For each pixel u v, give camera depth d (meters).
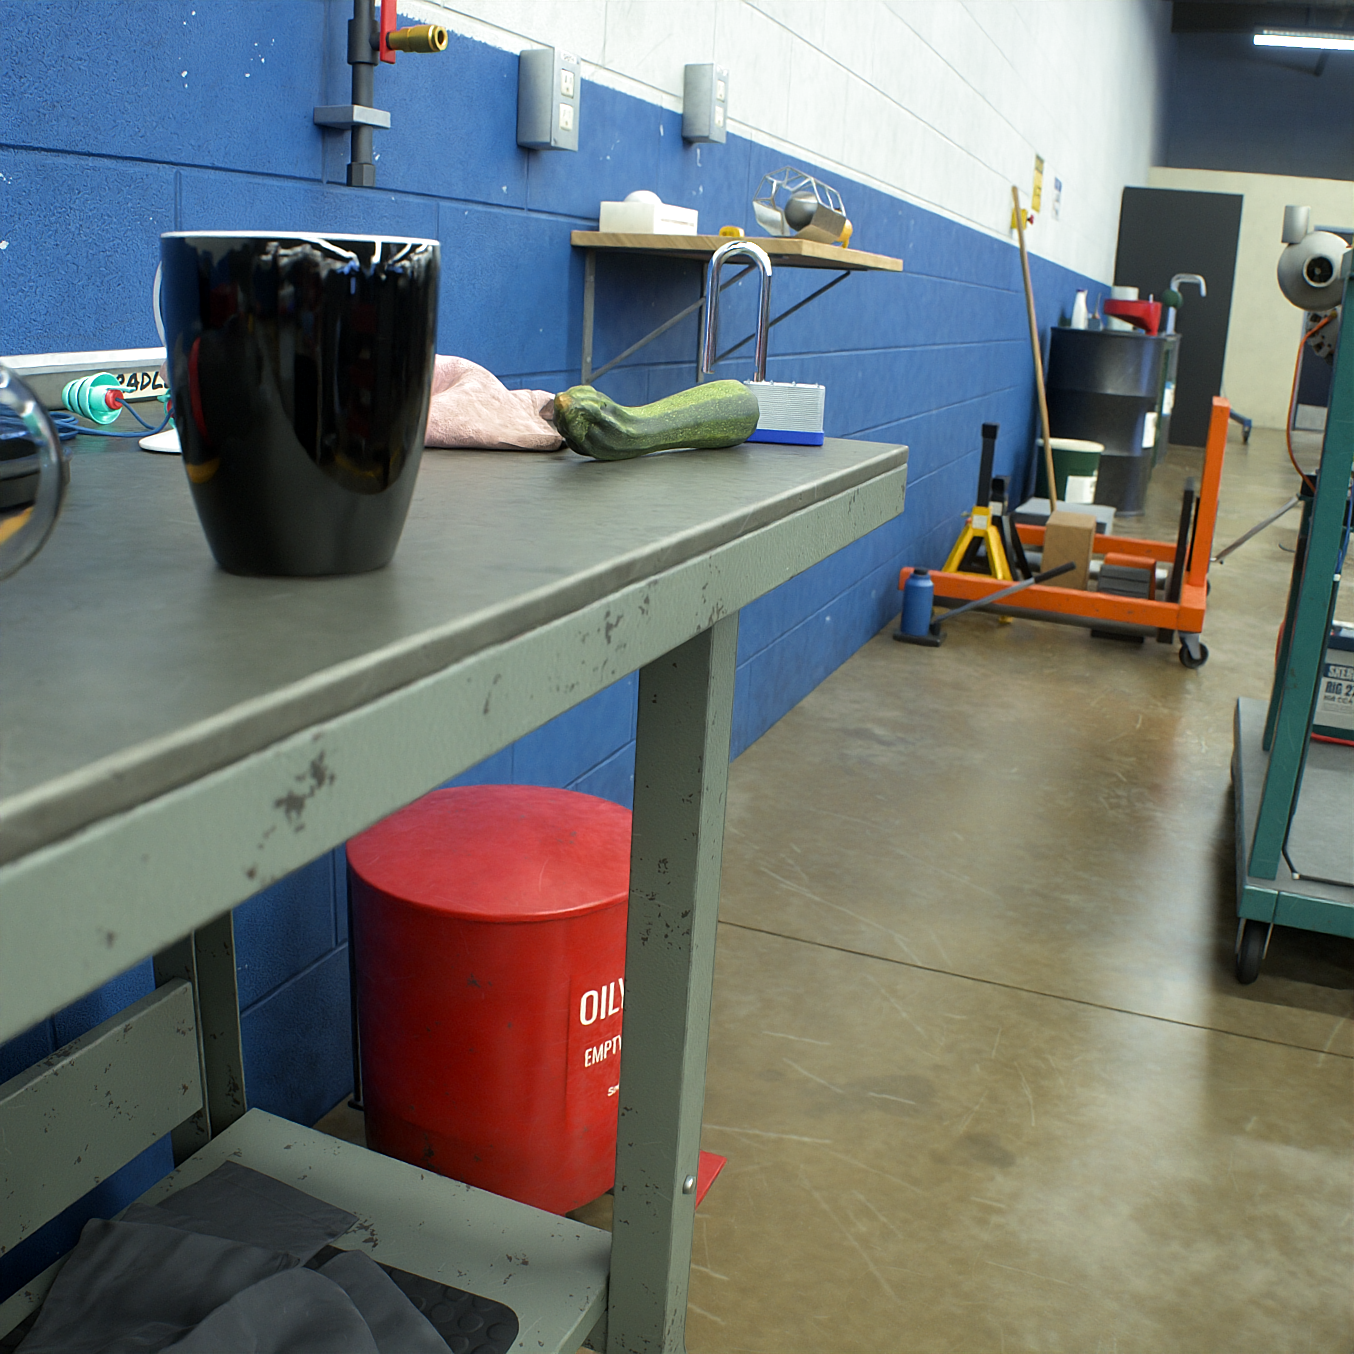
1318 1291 1.241
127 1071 0.960
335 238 0.353
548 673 0.409
